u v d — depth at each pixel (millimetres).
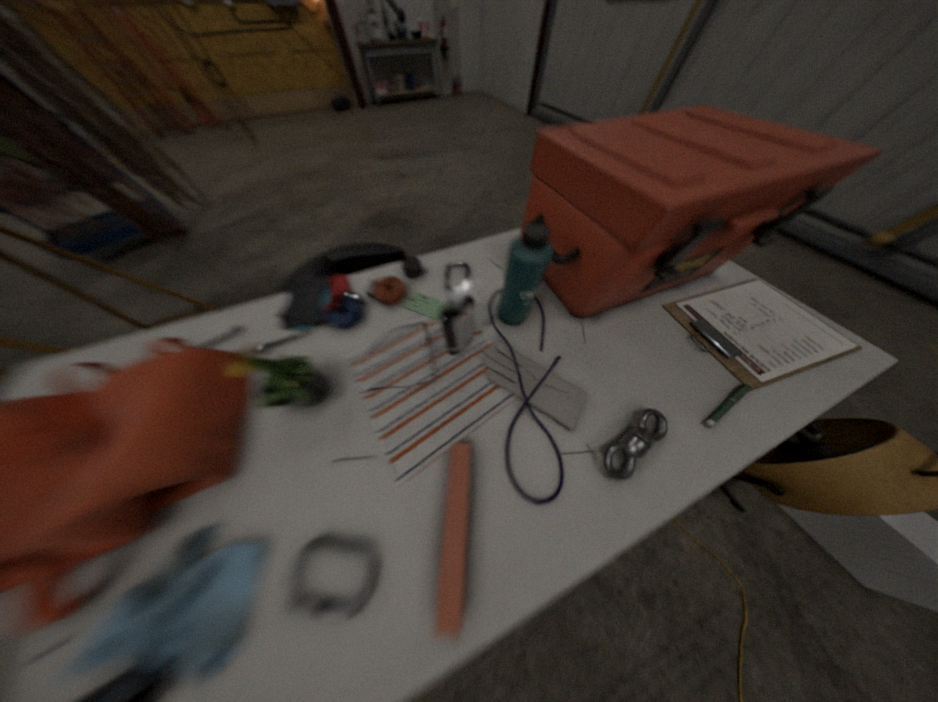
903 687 726
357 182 2913
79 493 230
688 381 390
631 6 2583
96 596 259
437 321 473
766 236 391
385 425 358
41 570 258
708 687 733
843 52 1615
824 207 1894
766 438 337
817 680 737
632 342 436
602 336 445
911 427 1157
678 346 429
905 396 1246
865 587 850
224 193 2808
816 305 1621
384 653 232
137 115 4190
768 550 911
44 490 290
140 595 241
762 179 275
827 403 364
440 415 365
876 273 1750
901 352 1398
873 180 1671
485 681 748
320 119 4619
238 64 4171
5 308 1760
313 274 866
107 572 270
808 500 739
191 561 266
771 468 801
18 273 2000
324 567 268
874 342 1441
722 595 845
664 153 327
